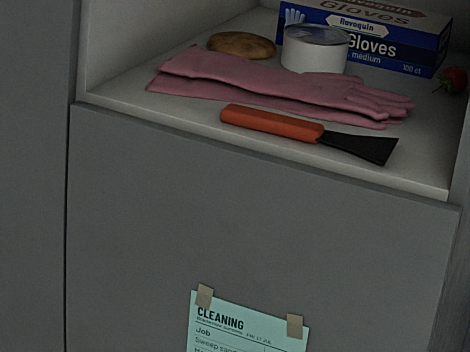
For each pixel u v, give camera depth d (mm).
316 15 1242
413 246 903
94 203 1015
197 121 972
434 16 1293
